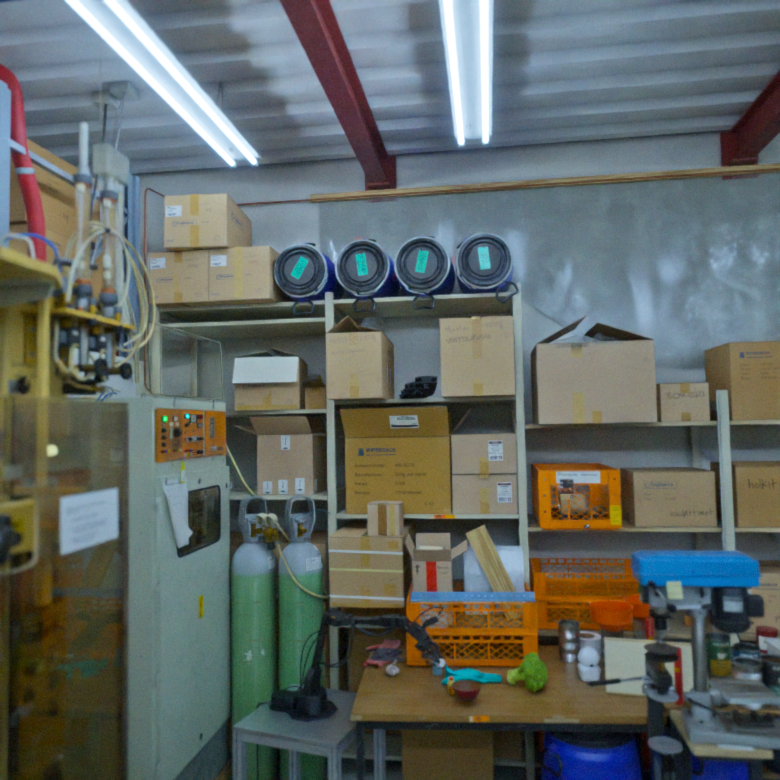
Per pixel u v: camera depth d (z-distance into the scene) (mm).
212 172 4374
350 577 3329
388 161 4205
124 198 3771
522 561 3332
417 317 4141
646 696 2451
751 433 3843
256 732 2700
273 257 3652
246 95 3399
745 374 3368
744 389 3365
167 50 2582
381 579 3306
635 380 3327
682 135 3982
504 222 4099
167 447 2873
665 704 2603
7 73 2853
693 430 3826
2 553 1343
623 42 3067
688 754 2392
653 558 2284
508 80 3387
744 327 3878
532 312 4047
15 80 2865
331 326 3645
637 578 2324
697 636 2286
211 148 4033
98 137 3954
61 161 3382
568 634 3089
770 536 3801
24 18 2805
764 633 3147
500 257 3451
